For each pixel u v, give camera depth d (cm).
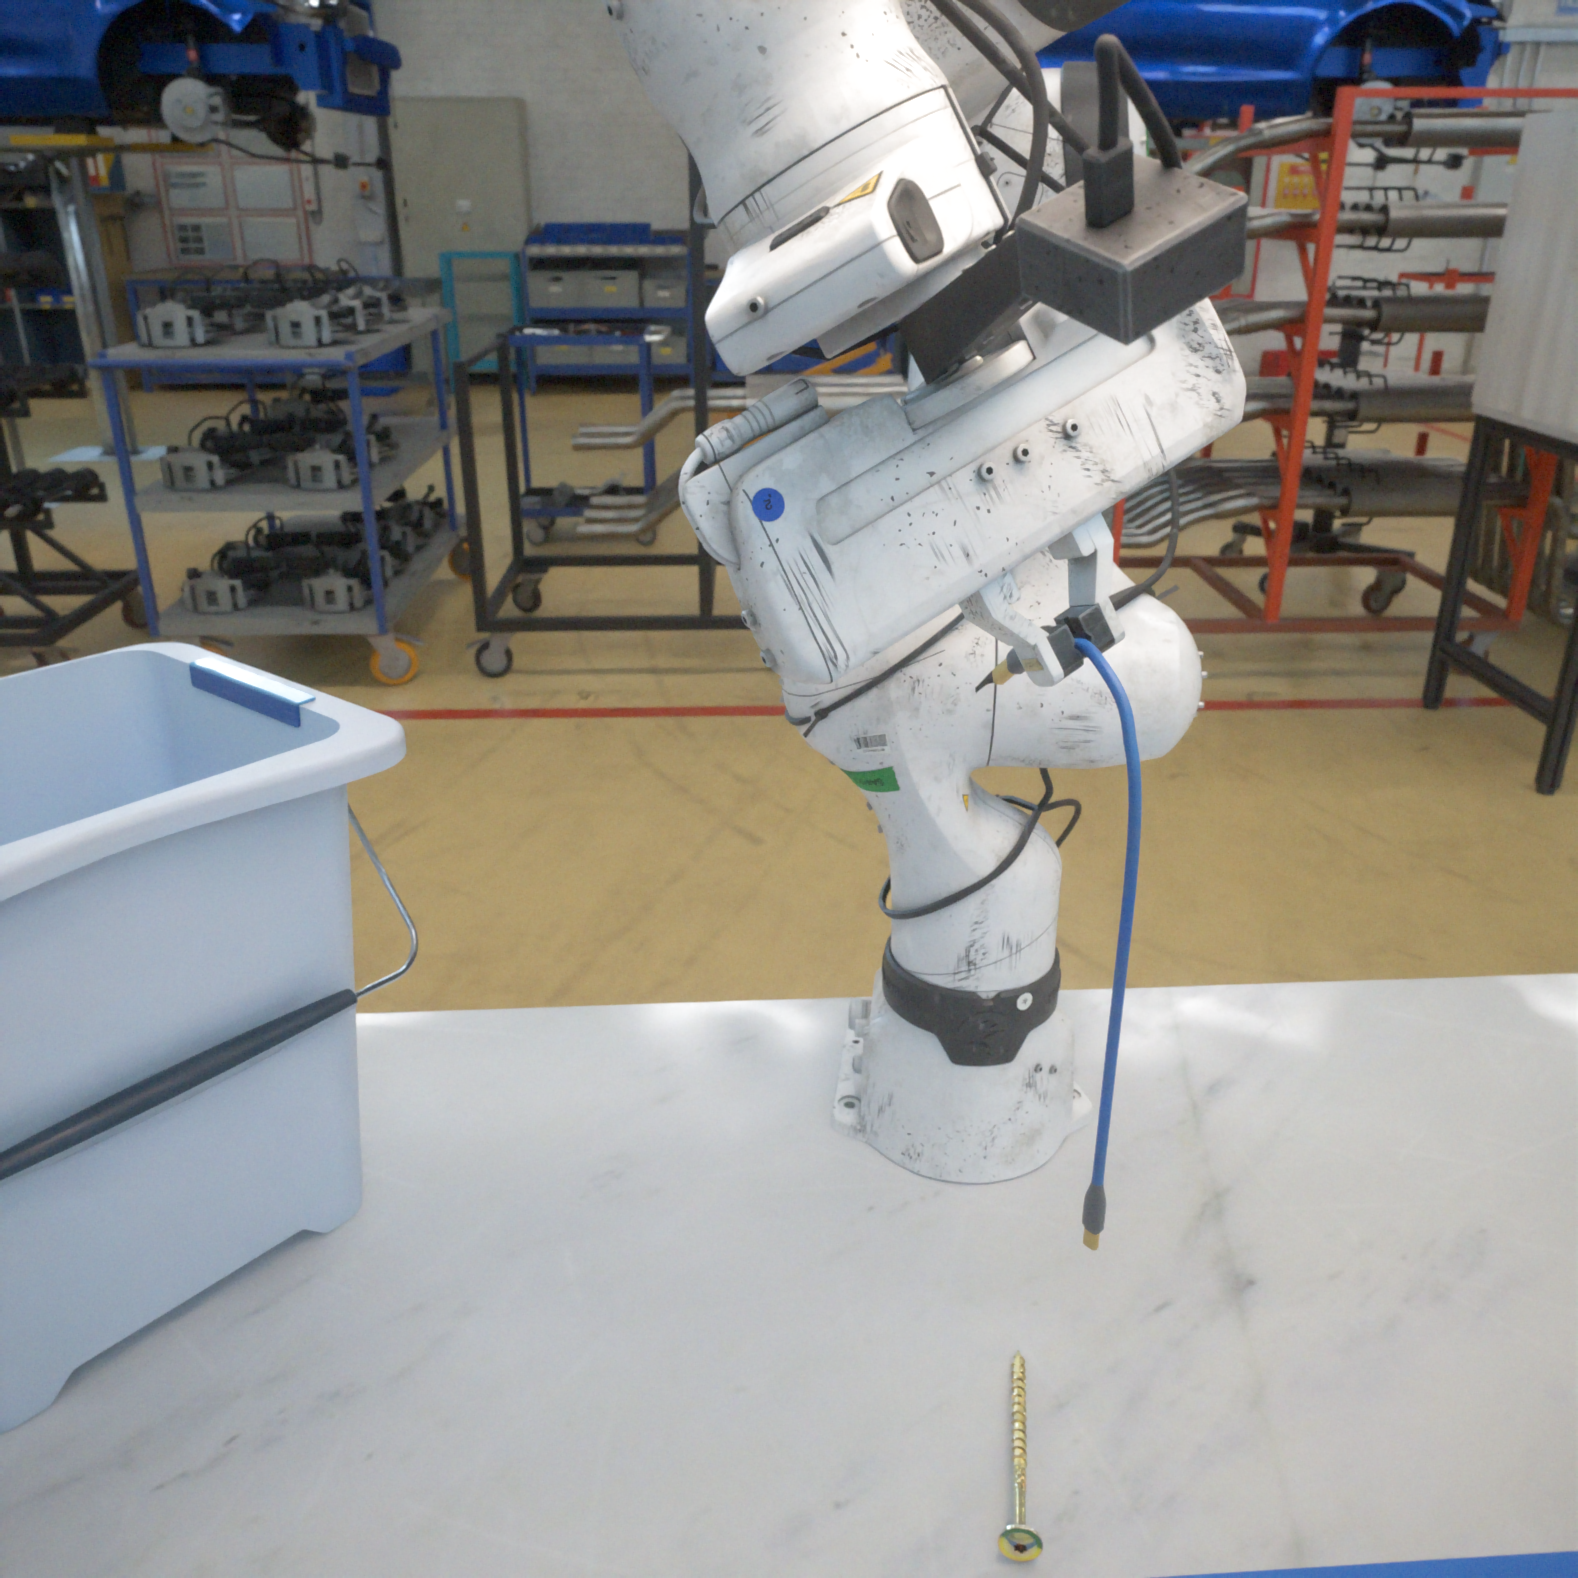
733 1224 89.8
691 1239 88.5
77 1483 72.0
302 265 1092.0
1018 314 42.9
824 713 82.9
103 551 607.0
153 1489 71.7
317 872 78.5
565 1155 96.2
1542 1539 69.1
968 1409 76.3
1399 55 657.0
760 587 45.3
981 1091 91.9
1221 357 49.5
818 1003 113.9
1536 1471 72.7
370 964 287.5
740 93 42.6
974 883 86.2
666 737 404.7
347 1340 80.8
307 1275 85.6
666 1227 89.5
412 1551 68.4
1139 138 84.3
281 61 628.0
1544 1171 94.7
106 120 729.2
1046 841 89.6
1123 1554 68.3
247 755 86.4
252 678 84.8
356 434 404.8
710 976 283.2
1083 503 48.5
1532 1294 84.2
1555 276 353.3
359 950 292.7
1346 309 409.1
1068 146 82.7
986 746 83.3
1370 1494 71.4
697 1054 107.3
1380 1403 76.7
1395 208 401.1
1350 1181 93.7
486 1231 89.2
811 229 41.0
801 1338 81.0
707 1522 69.9
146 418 945.4
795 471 45.0
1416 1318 82.5
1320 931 300.3
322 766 73.1
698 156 45.4
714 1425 75.3
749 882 321.1
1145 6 612.8
